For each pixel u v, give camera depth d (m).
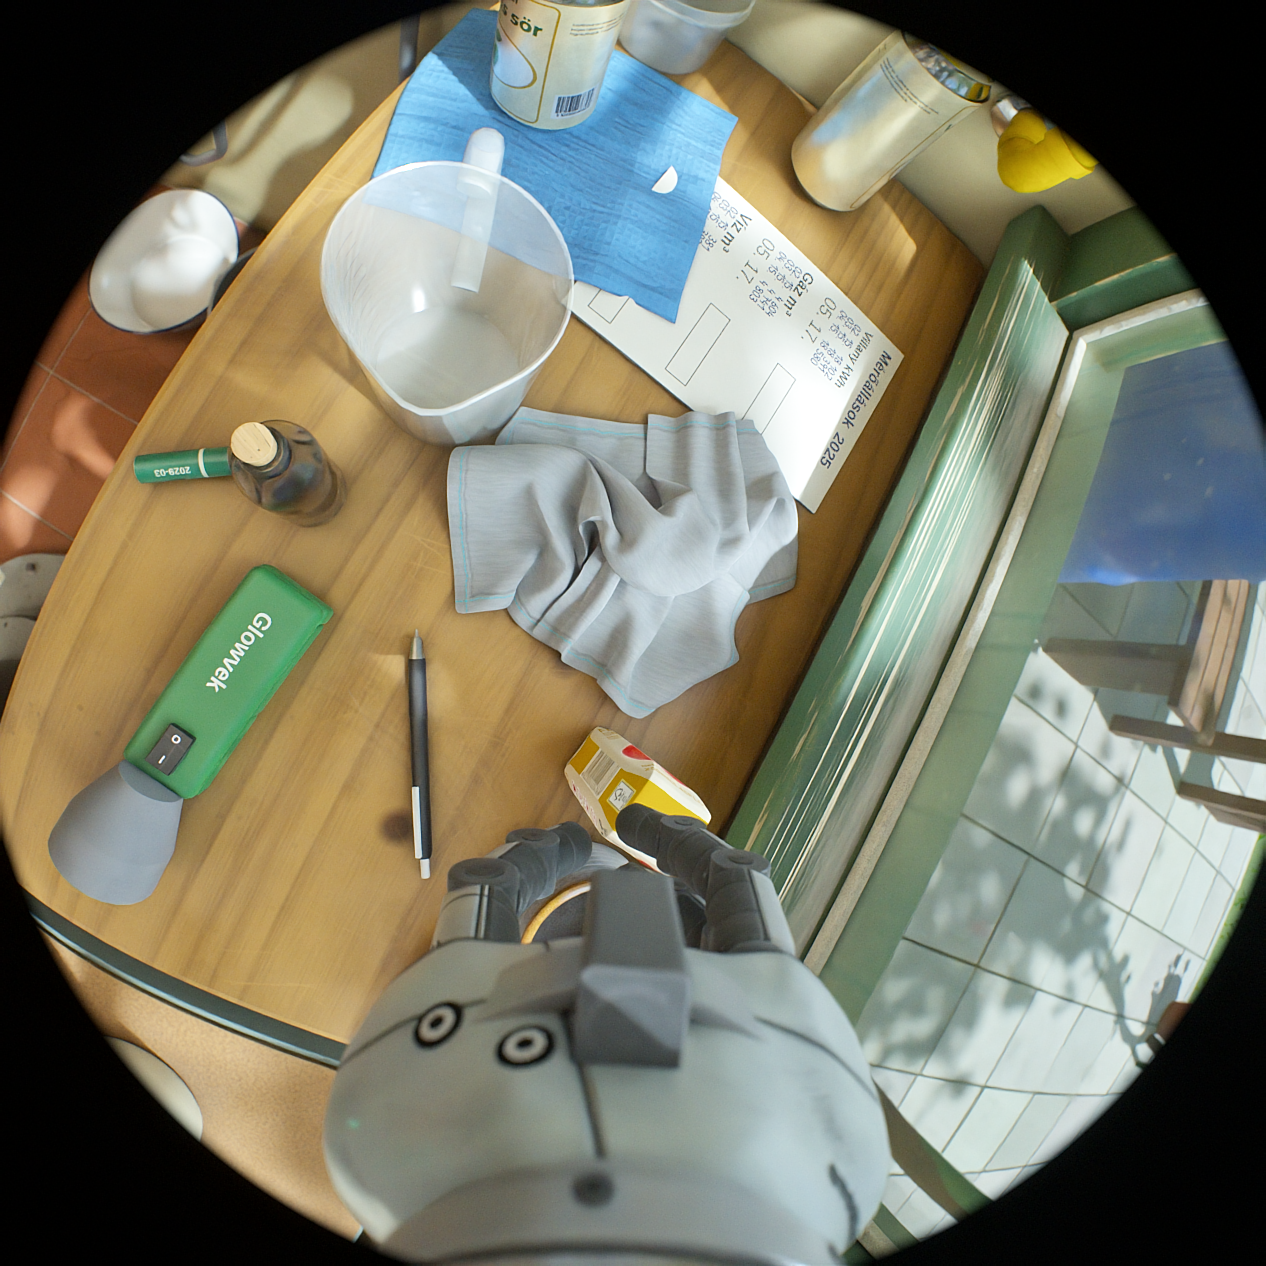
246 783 0.294
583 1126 0.060
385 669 0.313
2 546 0.879
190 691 0.258
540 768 0.343
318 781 0.305
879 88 0.275
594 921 0.081
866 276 0.396
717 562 0.350
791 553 0.378
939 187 0.397
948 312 0.421
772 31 0.337
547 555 0.331
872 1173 0.072
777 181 0.370
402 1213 0.057
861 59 0.328
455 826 0.329
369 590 0.309
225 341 0.277
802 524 0.389
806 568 0.392
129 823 0.235
